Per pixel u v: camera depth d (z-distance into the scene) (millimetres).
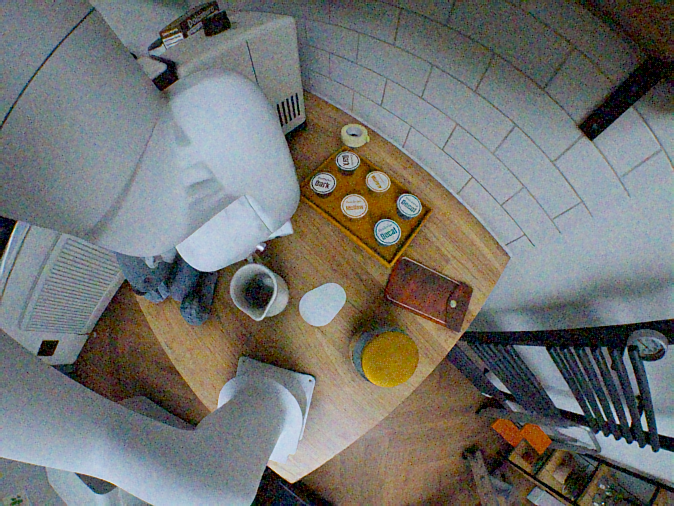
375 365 254
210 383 338
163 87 176
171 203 83
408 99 342
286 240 407
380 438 1067
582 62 82
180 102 68
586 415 258
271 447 178
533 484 815
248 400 227
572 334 267
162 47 350
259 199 142
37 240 483
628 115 71
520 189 291
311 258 400
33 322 515
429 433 1067
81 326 938
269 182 125
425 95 308
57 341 800
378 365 253
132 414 115
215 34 195
